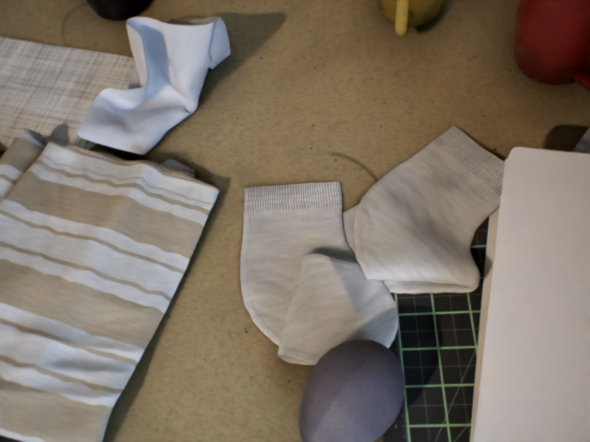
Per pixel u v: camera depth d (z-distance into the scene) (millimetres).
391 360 375
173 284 459
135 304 444
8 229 467
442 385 409
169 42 508
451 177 484
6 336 425
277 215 485
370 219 467
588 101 507
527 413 370
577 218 396
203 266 473
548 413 368
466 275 427
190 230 476
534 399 371
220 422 415
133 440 416
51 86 577
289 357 427
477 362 413
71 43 604
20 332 424
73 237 460
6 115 565
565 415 366
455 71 537
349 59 557
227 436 411
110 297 442
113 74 576
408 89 534
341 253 461
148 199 480
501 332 383
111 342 432
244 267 467
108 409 409
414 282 443
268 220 484
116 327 437
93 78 576
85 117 516
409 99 528
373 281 442
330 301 428
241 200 498
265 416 414
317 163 507
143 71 515
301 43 573
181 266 465
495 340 382
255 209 490
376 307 435
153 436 416
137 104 545
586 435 363
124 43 597
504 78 528
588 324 375
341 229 470
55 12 627
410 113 521
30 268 445
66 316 430
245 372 430
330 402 360
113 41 600
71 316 431
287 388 421
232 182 507
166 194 485
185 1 616
